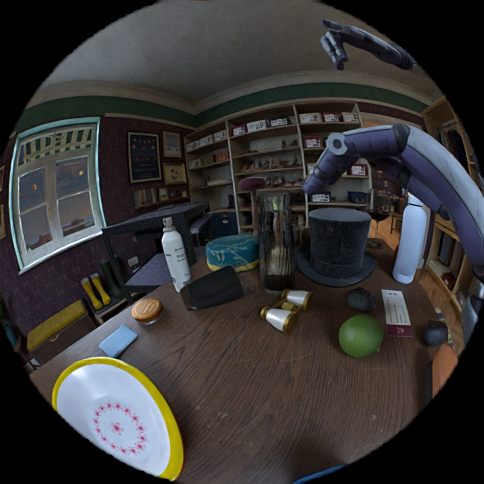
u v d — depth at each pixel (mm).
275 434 66
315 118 1251
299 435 57
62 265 825
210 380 151
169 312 293
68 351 119
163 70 933
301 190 1927
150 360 174
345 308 237
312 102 1170
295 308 253
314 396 106
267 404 110
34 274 487
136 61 579
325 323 219
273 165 1833
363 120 1185
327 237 322
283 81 1401
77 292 953
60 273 794
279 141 1822
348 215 328
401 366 76
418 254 192
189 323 263
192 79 1295
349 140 73
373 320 134
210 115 2123
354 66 655
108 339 191
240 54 892
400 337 122
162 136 1760
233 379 152
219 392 132
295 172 1882
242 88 1661
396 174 84
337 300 264
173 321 267
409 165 57
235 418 95
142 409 82
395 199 3882
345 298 262
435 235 972
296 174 1886
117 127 1155
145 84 1077
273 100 1630
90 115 771
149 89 1213
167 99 1592
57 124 448
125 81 829
